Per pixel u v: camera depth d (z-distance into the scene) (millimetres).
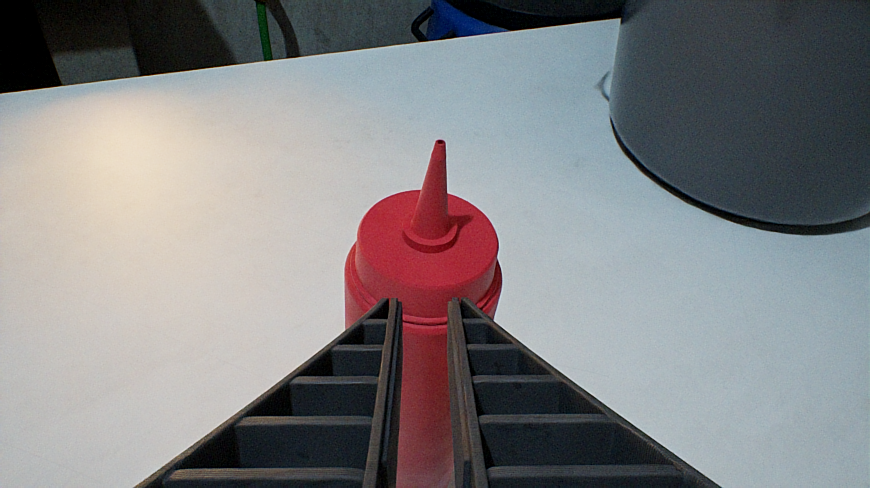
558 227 460
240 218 435
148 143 485
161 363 347
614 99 524
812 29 349
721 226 479
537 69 629
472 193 479
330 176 477
